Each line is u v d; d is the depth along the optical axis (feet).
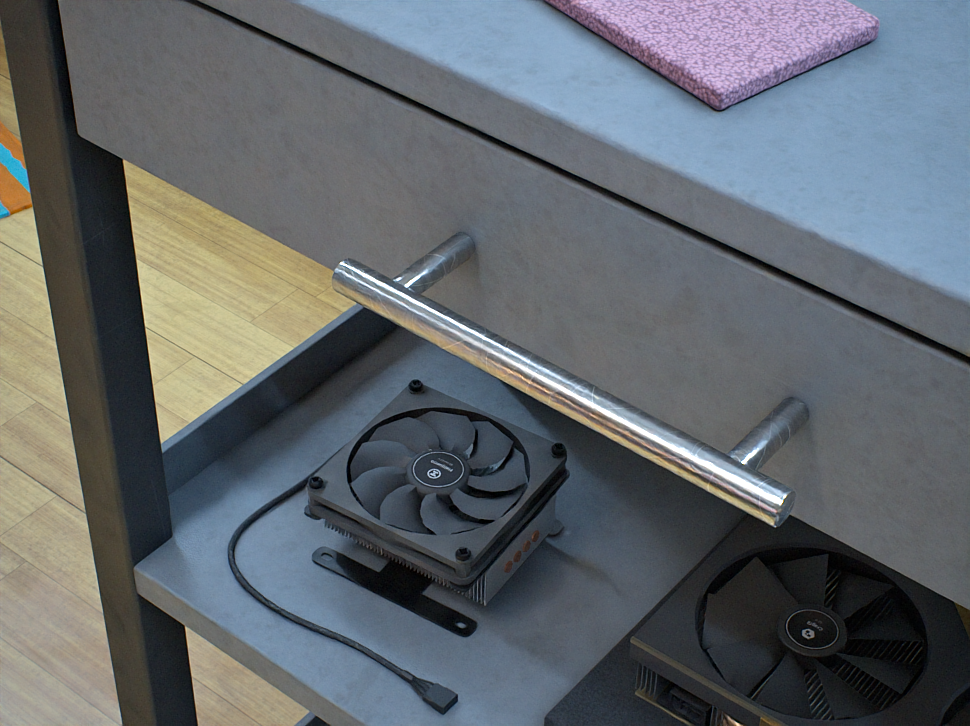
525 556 2.959
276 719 4.585
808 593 2.751
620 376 2.001
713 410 1.935
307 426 3.250
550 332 2.038
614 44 1.942
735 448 1.795
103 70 2.334
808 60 1.901
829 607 2.765
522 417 3.275
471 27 1.975
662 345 1.934
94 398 2.775
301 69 2.083
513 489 2.982
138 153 2.378
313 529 3.063
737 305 1.836
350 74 2.047
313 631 2.898
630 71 1.913
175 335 5.681
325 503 2.888
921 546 1.842
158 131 2.325
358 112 2.057
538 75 1.905
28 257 5.963
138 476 2.905
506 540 2.874
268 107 2.157
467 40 1.955
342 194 2.151
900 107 1.869
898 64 1.930
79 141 2.490
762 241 1.762
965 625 2.688
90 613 4.836
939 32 1.979
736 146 1.813
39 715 4.585
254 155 2.221
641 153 1.808
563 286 1.986
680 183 1.792
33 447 5.302
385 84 1.995
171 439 3.077
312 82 2.082
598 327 1.984
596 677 2.786
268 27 2.072
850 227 1.716
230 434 3.182
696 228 1.810
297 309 5.783
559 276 1.982
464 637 2.893
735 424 1.924
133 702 3.252
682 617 2.695
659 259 1.873
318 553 3.014
